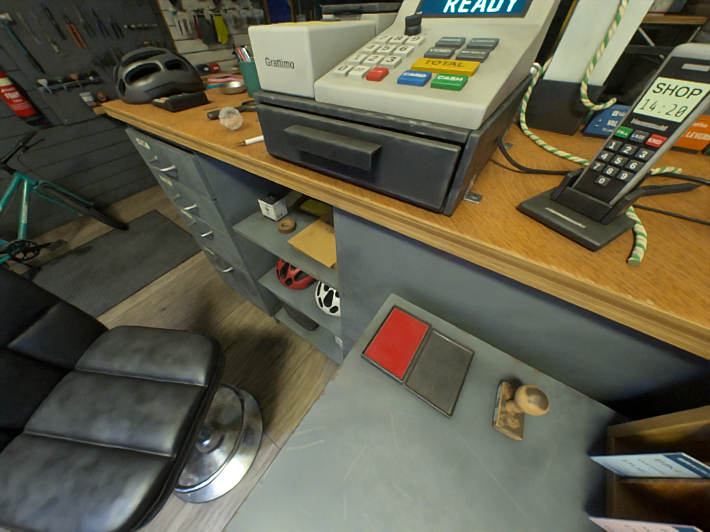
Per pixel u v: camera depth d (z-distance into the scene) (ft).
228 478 3.045
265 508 0.851
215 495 2.950
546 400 0.854
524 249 0.893
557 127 1.656
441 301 1.423
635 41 4.784
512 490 0.866
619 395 1.087
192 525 2.801
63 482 1.545
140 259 5.892
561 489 0.863
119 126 7.066
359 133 0.993
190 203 3.007
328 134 1.064
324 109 1.066
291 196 3.108
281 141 1.304
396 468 0.918
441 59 0.943
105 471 1.588
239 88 2.664
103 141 6.922
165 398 1.892
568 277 0.813
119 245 6.273
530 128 1.749
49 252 6.177
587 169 0.908
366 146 0.962
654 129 0.732
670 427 0.761
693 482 0.650
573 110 1.557
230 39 8.363
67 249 6.239
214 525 2.798
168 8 6.794
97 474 1.574
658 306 0.714
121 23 6.206
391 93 0.905
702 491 0.648
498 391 1.070
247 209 2.900
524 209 1.019
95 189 7.218
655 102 0.711
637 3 1.199
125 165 7.555
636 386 1.010
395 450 0.956
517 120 1.874
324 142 1.025
